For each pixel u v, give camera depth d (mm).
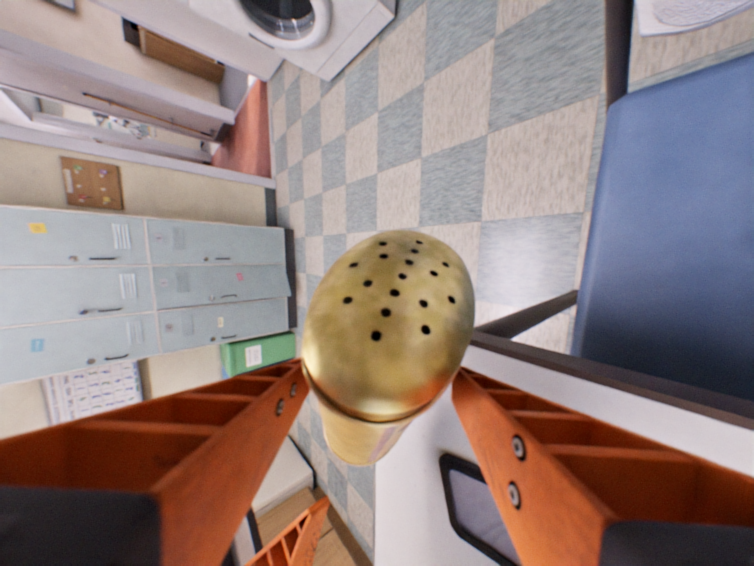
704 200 271
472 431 72
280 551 137
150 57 3283
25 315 1307
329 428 105
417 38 1080
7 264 1254
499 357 181
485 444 64
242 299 1857
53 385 1677
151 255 1595
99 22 2979
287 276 2225
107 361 1523
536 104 776
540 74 762
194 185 2046
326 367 68
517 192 837
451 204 1025
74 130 3692
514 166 837
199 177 2062
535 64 770
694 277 281
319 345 71
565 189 740
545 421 57
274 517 1931
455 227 1020
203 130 3605
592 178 693
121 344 1554
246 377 71
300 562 131
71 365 1430
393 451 280
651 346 310
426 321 75
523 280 846
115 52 3084
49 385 1666
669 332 298
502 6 825
